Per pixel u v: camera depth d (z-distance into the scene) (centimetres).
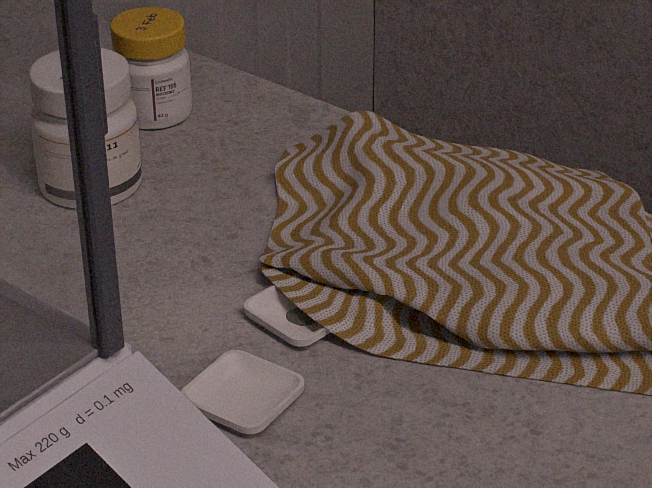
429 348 80.6
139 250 88.3
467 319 79.8
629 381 78.3
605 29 144.0
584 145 151.4
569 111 150.7
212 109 101.4
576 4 144.7
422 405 77.1
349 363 79.8
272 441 75.0
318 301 82.5
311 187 92.3
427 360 79.8
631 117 146.5
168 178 94.5
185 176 94.7
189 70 99.0
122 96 89.3
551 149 154.1
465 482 72.5
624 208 88.4
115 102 88.9
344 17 157.0
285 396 77.4
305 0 150.9
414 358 79.9
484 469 73.3
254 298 83.1
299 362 79.9
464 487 72.3
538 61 150.4
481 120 158.1
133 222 90.6
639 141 147.1
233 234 89.5
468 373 79.1
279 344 81.1
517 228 85.1
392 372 79.2
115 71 89.4
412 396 77.6
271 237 88.9
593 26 144.7
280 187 92.7
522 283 81.1
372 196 89.3
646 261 83.6
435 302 80.4
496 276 81.7
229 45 144.1
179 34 96.9
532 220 85.8
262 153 96.8
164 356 80.4
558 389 78.0
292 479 72.8
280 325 82.4
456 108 159.5
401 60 161.3
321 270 83.3
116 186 91.3
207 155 96.7
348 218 88.6
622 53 144.0
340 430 75.6
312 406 77.1
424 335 81.5
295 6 150.0
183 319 82.9
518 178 90.1
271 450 74.4
